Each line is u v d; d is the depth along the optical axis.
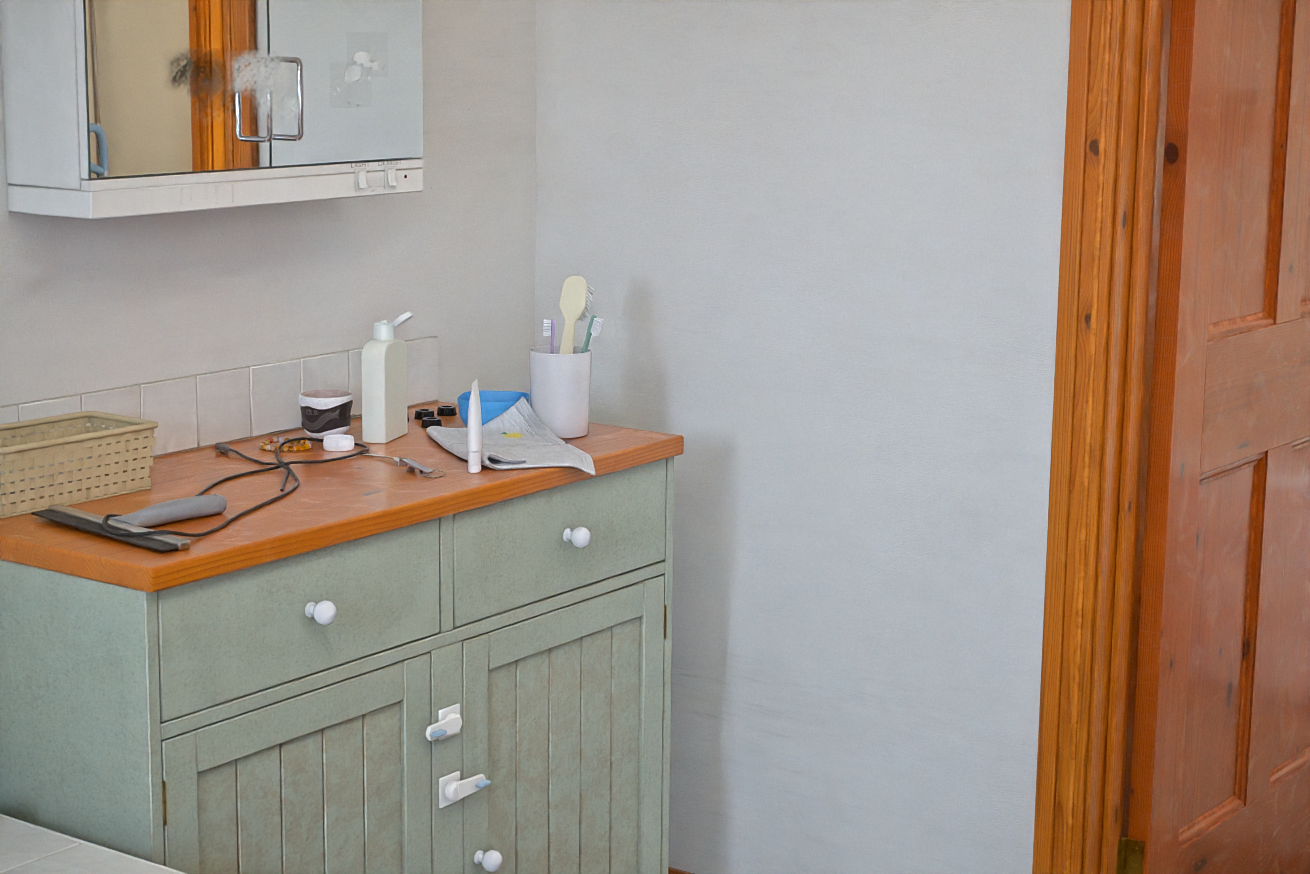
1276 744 3.727
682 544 3.582
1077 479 3.159
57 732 2.571
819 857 3.516
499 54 3.538
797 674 3.491
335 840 2.763
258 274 3.166
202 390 3.092
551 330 3.155
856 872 3.480
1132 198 3.113
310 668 2.681
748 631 3.533
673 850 3.679
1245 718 3.587
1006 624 3.270
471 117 3.501
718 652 3.572
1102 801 3.271
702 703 3.604
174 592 2.488
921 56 3.220
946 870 3.386
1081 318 3.121
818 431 3.407
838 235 3.340
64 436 2.868
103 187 2.723
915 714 3.379
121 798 2.523
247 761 2.622
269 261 3.181
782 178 3.381
